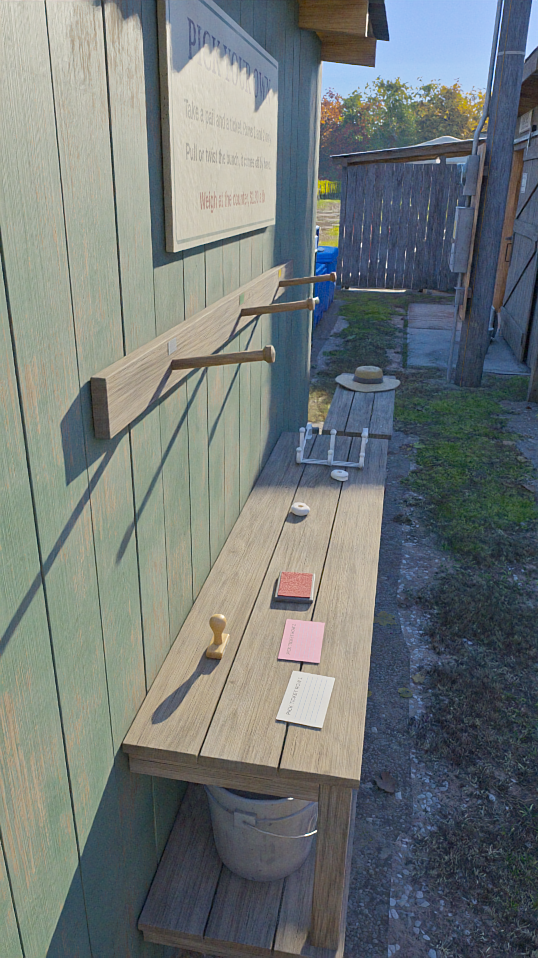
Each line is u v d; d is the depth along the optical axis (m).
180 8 1.009
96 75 0.800
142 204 0.972
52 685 0.829
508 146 5.521
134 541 1.066
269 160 1.743
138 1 0.895
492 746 2.251
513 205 9.492
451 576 3.222
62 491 0.809
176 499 1.266
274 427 2.292
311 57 2.366
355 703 1.173
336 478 2.052
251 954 1.254
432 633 2.801
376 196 11.295
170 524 1.243
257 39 1.565
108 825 1.061
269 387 2.130
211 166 1.240
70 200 0.766
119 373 0.888
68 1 0.722
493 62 5.378
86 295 0.827
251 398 1.866
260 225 1.705
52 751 0.845
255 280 1.718
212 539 1.566
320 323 9.039
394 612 2.957
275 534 1.732
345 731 1.112
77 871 0.957
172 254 1.122
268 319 2.008
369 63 2.574
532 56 5.868
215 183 1.276
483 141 10.608
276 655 1.289
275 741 1.090
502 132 5.472
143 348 1.000
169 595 1.276
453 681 2.531
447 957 1.632
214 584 1.512
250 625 1.374
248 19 1.466
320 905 1.171
